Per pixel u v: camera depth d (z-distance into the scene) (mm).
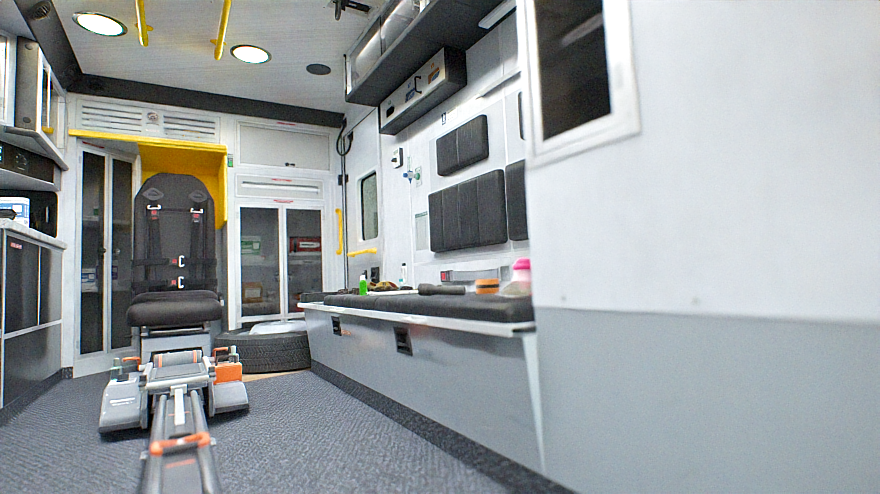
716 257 674
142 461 1375
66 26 2314
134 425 1603
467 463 1250
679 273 724
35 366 2220
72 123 2866
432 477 1183
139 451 1462
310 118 3627
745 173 639
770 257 612
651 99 766
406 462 1288
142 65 2762
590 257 880
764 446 619
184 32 2428
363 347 1886
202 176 3706
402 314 1453
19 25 2103
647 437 775
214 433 1615
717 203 672
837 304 549
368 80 2433
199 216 3244
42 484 1232
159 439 1170
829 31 554
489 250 2006
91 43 2486
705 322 690
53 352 2552
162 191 3172
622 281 817
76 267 2834
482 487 1114
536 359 1008
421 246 2564
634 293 795
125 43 2505
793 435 590
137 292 2944
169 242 3131
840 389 547
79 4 2143
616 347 830
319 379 2451
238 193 3352
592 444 877
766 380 617
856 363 534
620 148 820
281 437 1544
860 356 531
